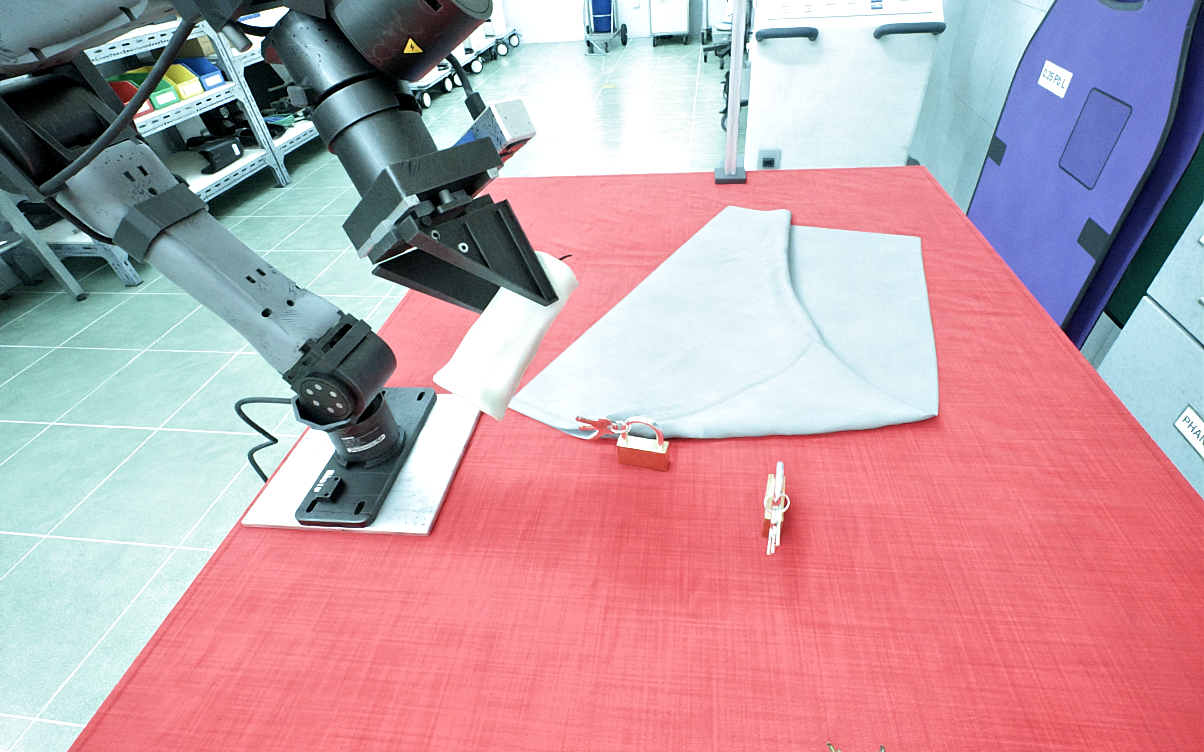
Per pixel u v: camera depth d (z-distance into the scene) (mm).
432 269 382
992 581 446
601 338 729
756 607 443
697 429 577
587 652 425
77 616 1301
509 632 441
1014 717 374
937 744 365
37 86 388
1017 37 2064
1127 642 405
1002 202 1354
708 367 669
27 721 1130
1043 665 397
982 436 562
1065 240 1114
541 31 6484
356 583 483
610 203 1062
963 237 872
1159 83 893
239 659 439
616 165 3313
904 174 1073
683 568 473
